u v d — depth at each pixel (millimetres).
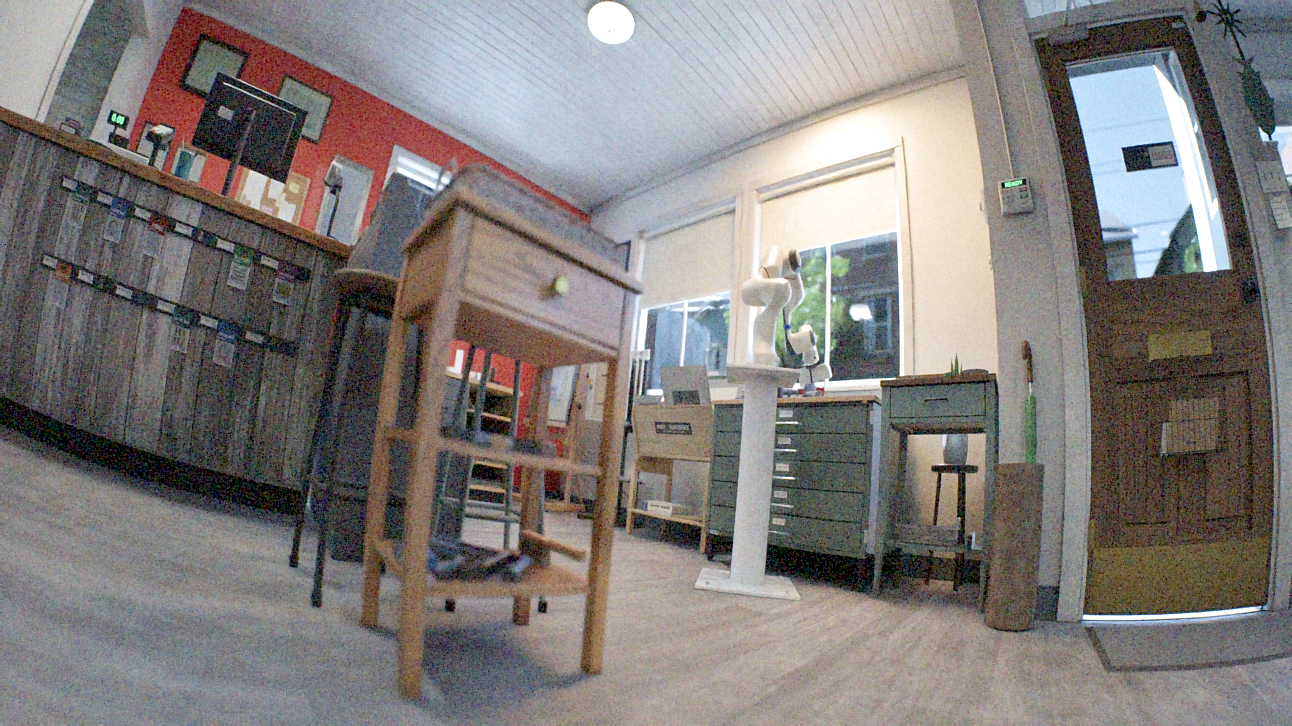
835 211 3305
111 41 1584
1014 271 1637
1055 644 1045
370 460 1299
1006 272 1663
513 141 4326
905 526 1935
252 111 1372
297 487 1498
